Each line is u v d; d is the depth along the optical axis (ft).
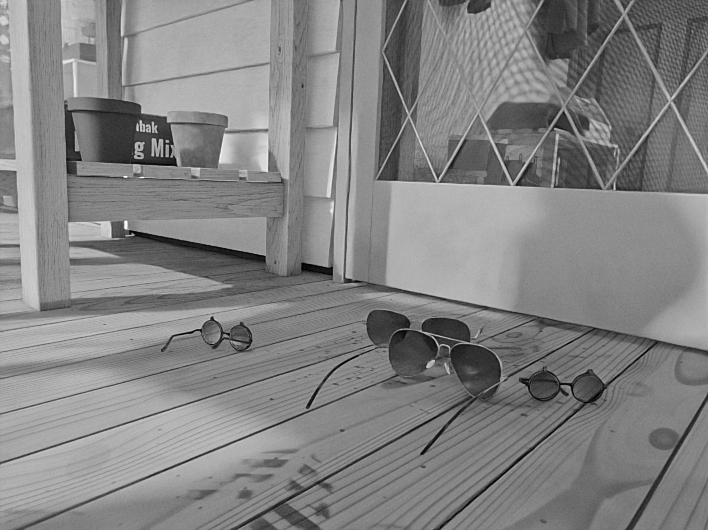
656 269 2.385
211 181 3.253
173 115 3.474
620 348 2.402
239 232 4.498
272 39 3.653
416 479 1.264
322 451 1.375
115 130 3.068
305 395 1.724
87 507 1.105
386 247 3.358
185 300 2.939
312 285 3.514
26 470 1.229
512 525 1.107
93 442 1.368
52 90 2.496
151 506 1.118
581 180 8.296
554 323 2.799
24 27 2.406
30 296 2.641
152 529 1.046
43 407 1.553
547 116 2.683
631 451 1.447
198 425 1.486
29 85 2.428
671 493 1.252
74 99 2.989
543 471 1.325
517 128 2.789
